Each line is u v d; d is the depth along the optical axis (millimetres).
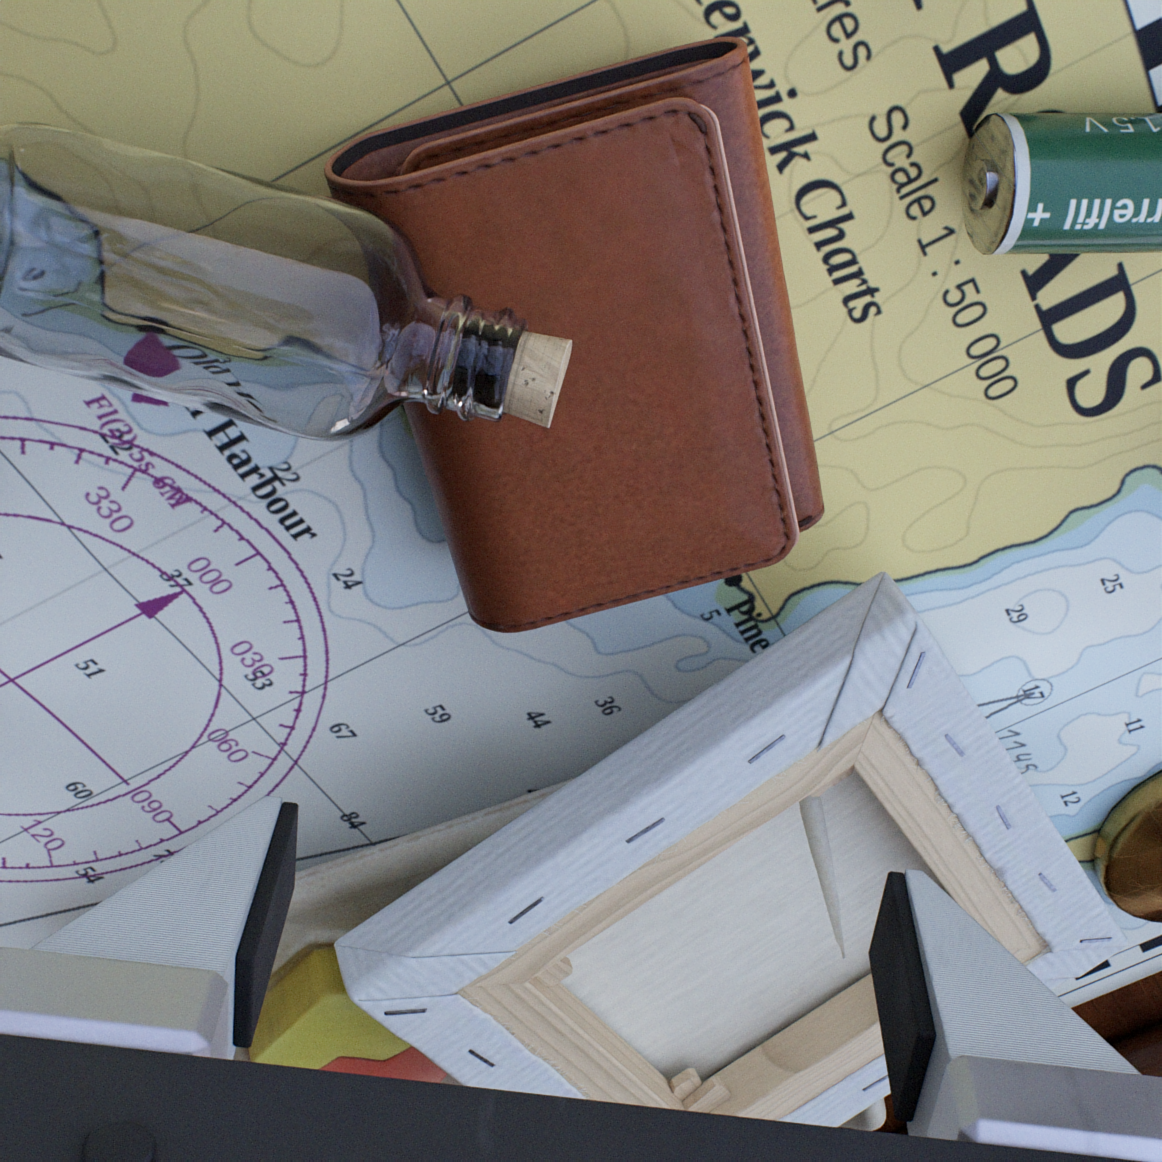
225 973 188
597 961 450
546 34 330
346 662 421
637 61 326
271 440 376
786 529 378
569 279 331
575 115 320
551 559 373
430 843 437
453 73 332
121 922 193
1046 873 454
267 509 387
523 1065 437
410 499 392
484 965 410
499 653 427
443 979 409
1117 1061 191
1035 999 199
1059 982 484
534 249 325
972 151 351
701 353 346
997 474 413
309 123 334
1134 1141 177
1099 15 341
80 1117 158
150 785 438
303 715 430
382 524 396
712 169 321
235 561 395
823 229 362
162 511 383
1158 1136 178
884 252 369
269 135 334
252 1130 159
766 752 398
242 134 333
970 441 406
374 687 428
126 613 400
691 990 468
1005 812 435
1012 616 443
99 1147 153
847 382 390
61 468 374
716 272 335
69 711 418
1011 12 339
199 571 395
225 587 400
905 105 347
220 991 182
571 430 352
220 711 425
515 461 355
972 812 431
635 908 416
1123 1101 182
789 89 343
